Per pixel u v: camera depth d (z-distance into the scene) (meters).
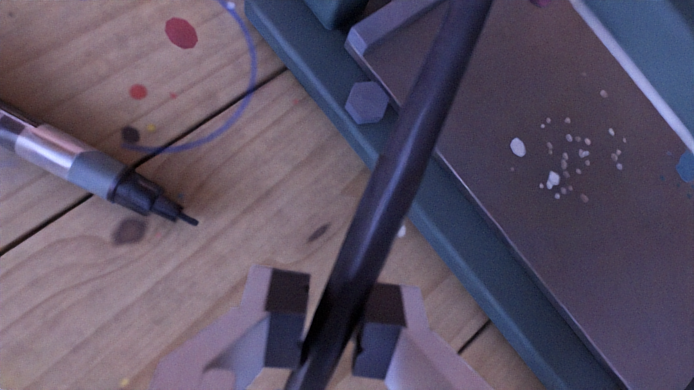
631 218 0.194
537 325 0.181
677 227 0.199
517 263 0.184
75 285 0.159
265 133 0.186
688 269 0.196
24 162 0.163
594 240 0.188
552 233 0.184
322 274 0.180
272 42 0.186
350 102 0.175
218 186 0.177
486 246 0.183
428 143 0.096
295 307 0.101
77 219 0.164
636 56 0.100
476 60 0.192
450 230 0.181
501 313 0.180
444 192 0.183
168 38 0.184
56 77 0.171
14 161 0.163
